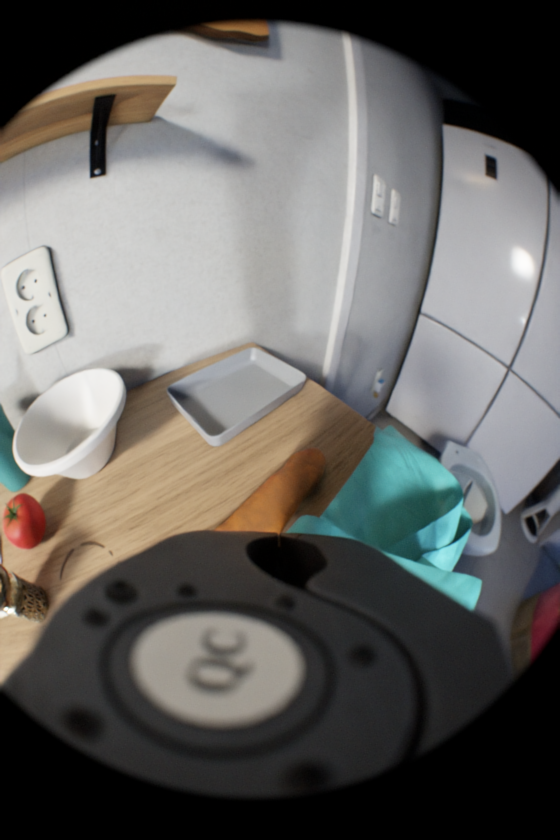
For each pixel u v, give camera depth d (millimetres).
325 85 145
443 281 801
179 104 119
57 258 171
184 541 55
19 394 210
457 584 69
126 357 312
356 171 317
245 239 324
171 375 364
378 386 1109
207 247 296
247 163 236
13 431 178
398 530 169
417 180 470
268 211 312
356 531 166
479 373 806
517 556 549
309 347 594
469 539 462
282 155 249
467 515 166
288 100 166
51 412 224
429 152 398
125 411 299
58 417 233
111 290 245
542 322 386
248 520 170
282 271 407
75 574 136
